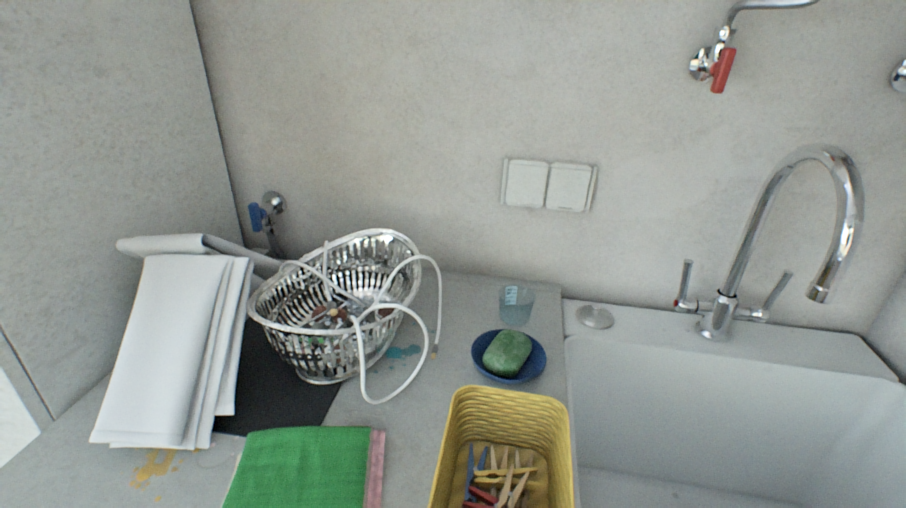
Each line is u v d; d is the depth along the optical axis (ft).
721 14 2.104
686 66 2.226
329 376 2.091
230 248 2.161
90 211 2.003
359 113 2.604
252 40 2.506
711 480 2.878
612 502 2.820
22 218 1.739
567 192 2.576
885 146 2.258
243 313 1.964
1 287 1.696
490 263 2.941
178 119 2.439
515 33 2.277
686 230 2.622
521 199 2.642
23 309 1.780
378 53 2.429
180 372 1.773
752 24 2.104
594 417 2.814
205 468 1.737
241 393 2.037
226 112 2.736
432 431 1.915
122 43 2.068
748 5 1.918
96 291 2.076
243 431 1.867
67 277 1.936
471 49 2.345
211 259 1.983
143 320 1.861
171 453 1.788
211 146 2.715
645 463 2.907
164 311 1.890
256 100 2.668
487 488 1.697
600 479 2.949
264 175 2.901
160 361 1.809
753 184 2.441
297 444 1.742
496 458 1.806
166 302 1.905
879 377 2.399
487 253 2.909
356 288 2.776
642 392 2.675
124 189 2.159
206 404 1.814
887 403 2.409
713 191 2.492
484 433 1.849
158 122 2.311
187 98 2.486
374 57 2.442
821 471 2.705
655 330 2.660
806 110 2.236
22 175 1.722
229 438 1.853
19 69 1.675
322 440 1.762
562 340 2.450
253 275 2.377
